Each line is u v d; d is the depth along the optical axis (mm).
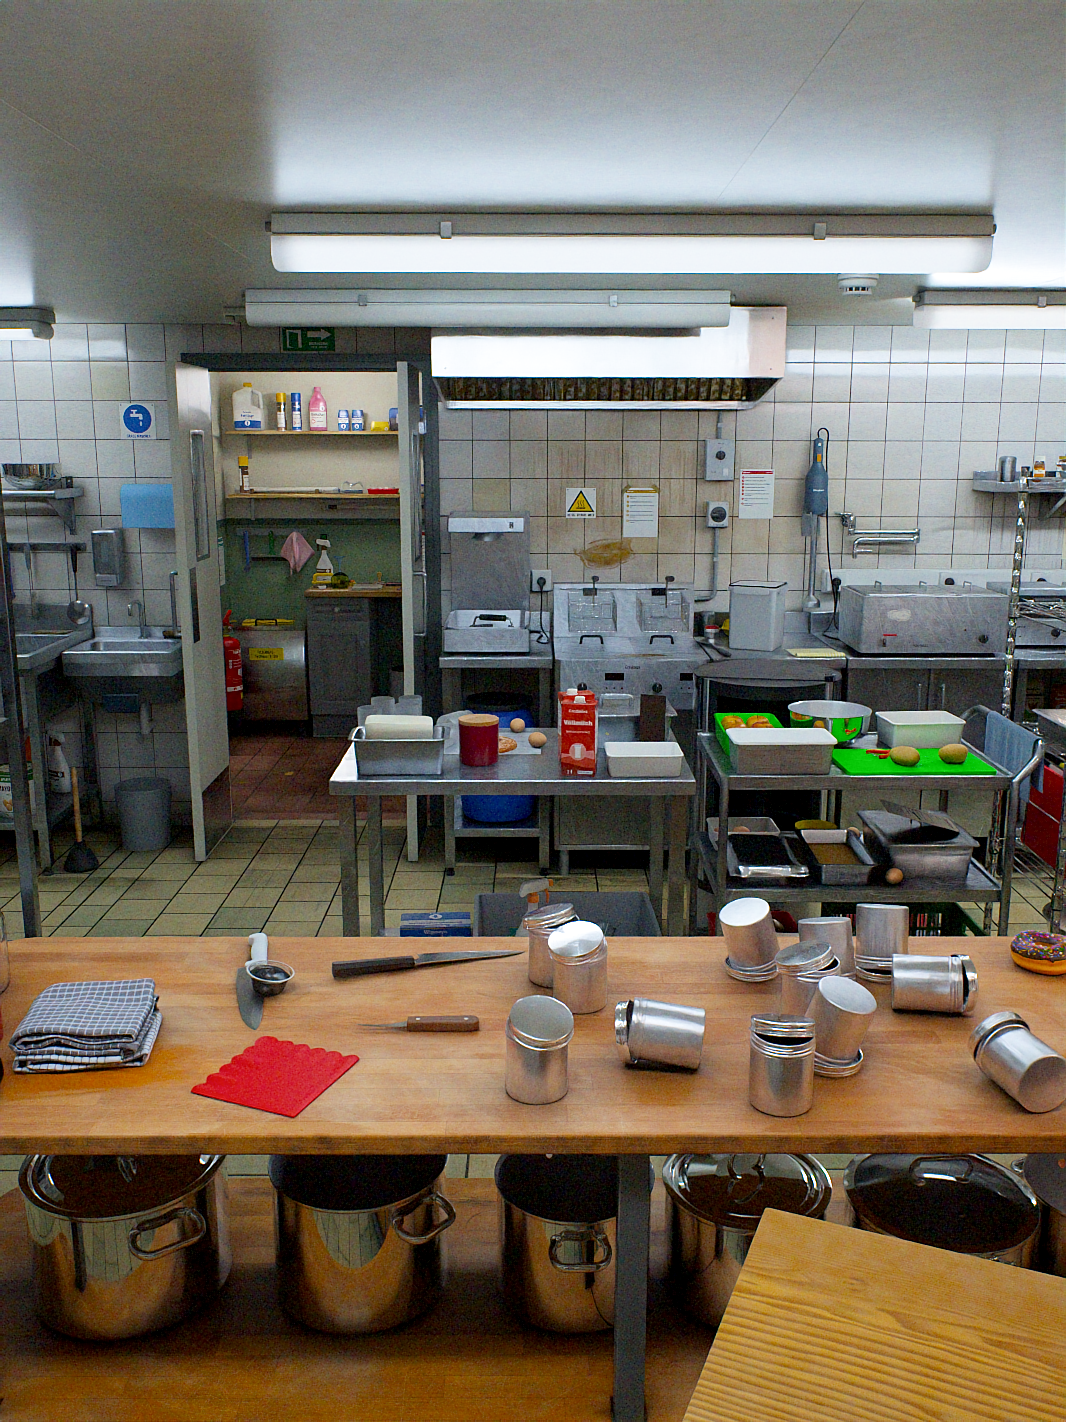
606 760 3290
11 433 5194
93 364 5136
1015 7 1393
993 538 5311
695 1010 1686
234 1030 1805
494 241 2646
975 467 5247
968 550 5322
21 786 3722
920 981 1828
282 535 7324
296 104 1798
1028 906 4615
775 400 5183
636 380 5016
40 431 5193
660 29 1469
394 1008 1876
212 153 2103
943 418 5203
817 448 5133
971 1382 966
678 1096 1625
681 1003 1895
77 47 1541
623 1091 1637
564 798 4834
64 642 5042
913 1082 1662
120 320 4980
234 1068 1687
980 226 2646
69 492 5079
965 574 5299
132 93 1743
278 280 3738
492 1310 1870
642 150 2076
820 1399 948
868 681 4767
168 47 1540
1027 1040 1604
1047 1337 1014
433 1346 1795
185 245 3084
